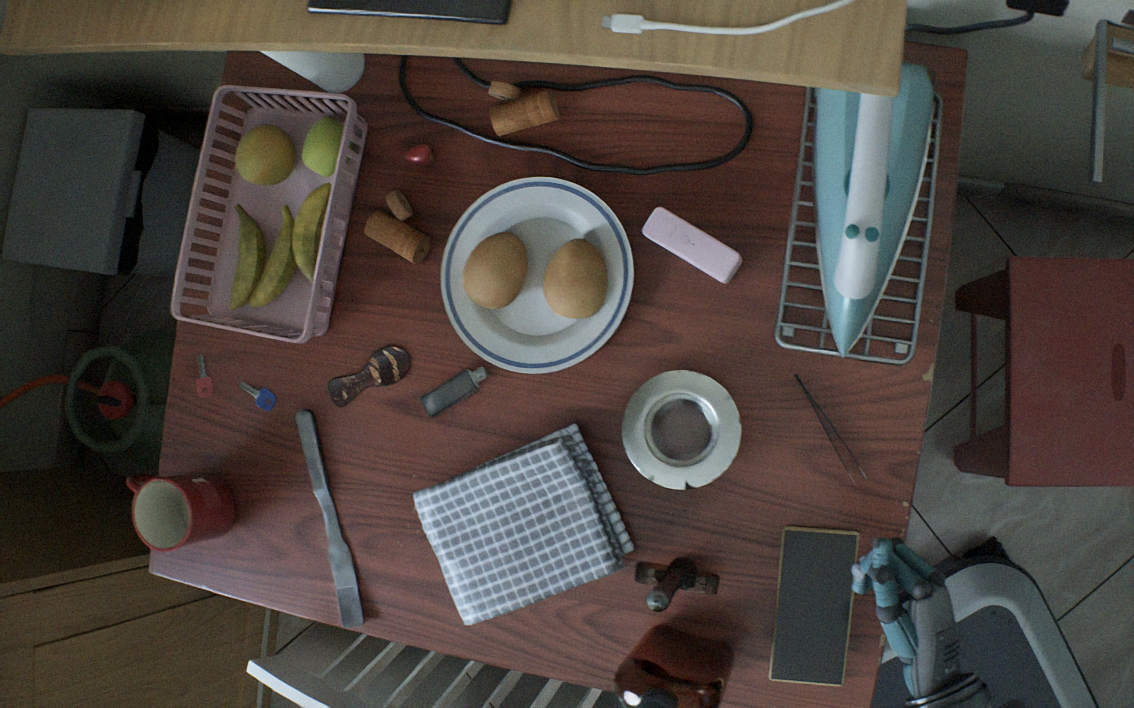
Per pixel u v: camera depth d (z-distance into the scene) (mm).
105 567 1355
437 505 999
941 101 948
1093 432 1184
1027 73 1034
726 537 1001
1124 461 1173
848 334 925
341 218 1085
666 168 1019
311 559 1112
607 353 1036
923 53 964
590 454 1023
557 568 977
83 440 1622
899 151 885
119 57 1569
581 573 973
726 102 1012
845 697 966
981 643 1398
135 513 1065
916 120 888
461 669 1177
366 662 1149
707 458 972
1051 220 1617
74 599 1291
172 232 1798
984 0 868
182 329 1162
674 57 652
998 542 1542
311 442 1103
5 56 1603
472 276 1034
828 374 981
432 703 1092
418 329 1087
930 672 677
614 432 1032
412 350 1088
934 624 673
